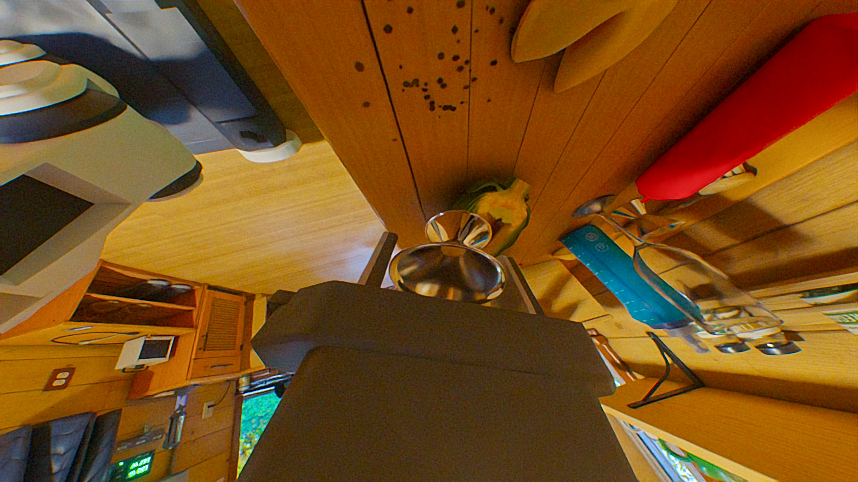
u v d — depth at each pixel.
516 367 0.066
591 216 0.364
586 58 0.109
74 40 0.464
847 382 0.316
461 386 0.059
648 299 0.318
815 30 0.138
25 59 0.393
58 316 1.023
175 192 0.388
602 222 0.406
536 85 0.137
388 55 0.105
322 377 0.053
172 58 0.509
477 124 0.152
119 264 1.293
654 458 1.025
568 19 0.093
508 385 0.062
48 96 0.256
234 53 0.646
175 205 1.042
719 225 0.370
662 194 0.251
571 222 0.365
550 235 0.396
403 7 0.092
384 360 0.060
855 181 0.246
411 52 0.106
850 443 0.275
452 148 0.164
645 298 0.320
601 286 0.696
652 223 0.328
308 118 0.853
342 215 1.416
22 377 1.032
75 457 0.992
